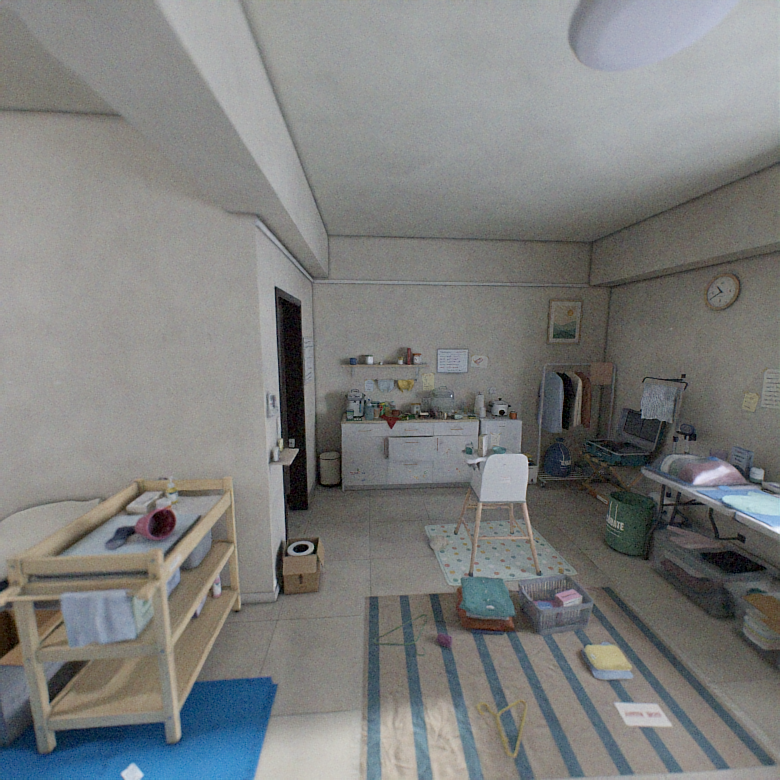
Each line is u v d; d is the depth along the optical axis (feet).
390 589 8.439
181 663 5.881
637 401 13.500
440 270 14.265
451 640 6.843
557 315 14.872
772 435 9.014
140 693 5.383
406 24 4.508
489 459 8.768
